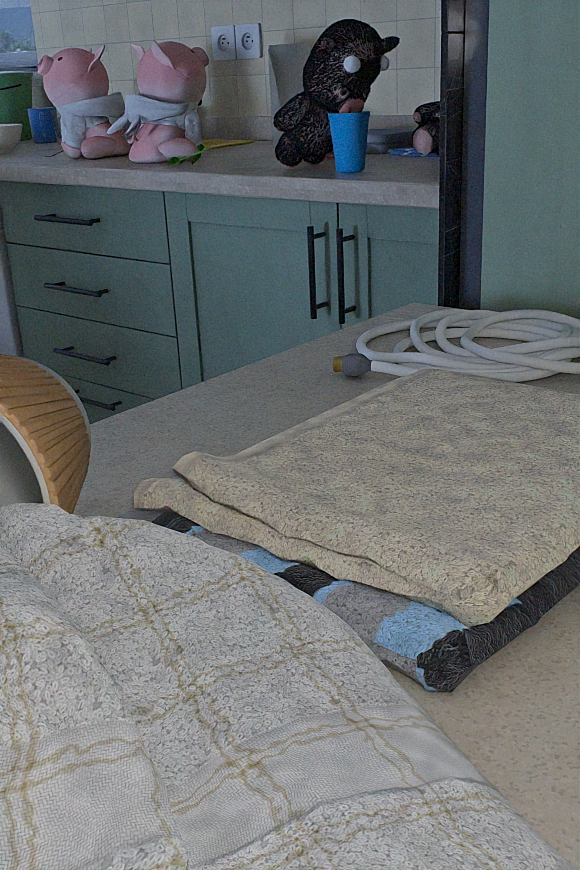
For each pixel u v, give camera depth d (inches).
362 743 9.31
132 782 7.96
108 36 107.18
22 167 83.93
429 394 17.92
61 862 7.56
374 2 84.34
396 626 11.81
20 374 13.91
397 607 12.11
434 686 11.38
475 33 27.09
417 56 83.24
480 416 16.73
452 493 13.84
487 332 25.75
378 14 84.45
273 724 9.52
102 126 85.16
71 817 7.81
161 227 78.15
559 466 14.55
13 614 8.81
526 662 12.03
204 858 8.06
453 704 11.32
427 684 11.39
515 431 15.99
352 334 26.83
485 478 14.27
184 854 7.51
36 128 108.10
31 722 8.29
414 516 13.18
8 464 16.39
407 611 12.01
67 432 14.10
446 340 24.77
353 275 66.86
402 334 26.58
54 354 93.82
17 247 92.28
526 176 26.32
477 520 12.99
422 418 16.77
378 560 12.38
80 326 89.60
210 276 76.65
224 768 9.11
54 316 91.83
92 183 78.45
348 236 65.28
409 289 64.53
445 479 14.31
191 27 98.90
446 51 26.86
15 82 111.72
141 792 7.89
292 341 73.01
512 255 27.33
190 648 10.58
